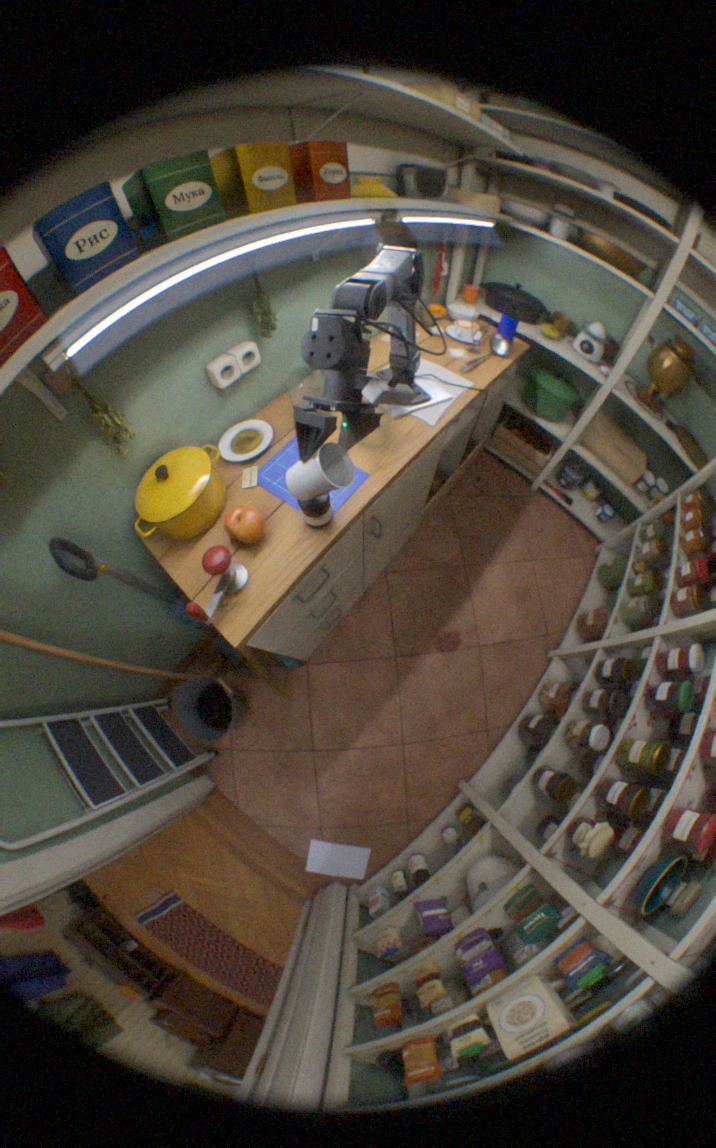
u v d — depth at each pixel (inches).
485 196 11.43
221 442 28.88
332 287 23.17
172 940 33.98
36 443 13.06
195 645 54.19
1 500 12.54
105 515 23.28
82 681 31.65
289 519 26.27
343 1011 10.07
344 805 47.48
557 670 47.78
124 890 39.14
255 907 40.06
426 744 49.90
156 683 49.89
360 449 28.04
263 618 24.35
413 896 27.67
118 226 3.81
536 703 46.53
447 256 27.67
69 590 23.68
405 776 48.51
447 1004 8.79
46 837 12.95
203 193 4.72
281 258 16.52
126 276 6.04
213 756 49.98
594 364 30.64
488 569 58.29
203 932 36.25
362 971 19.84
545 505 61.75
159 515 22.02
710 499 28.84
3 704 19.14
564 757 31.89
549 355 41.15
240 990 27.49
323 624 44.51
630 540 53.77
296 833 46.06
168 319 15.06
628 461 37.95
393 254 11.88
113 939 28.68
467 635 54.97
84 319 6.44
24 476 13.57
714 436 21.15
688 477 32.52
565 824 19.46
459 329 32.31
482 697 51.48
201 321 17.39
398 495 32.38
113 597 30.17
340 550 29.04
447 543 60.40
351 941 24.63
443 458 55.77
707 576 20.19
